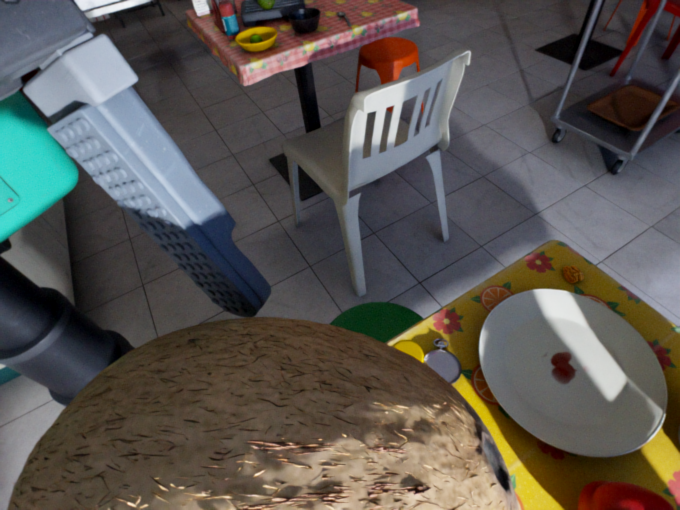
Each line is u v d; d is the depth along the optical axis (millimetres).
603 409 446
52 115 89
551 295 537
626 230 1564
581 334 509
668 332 505
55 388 593
